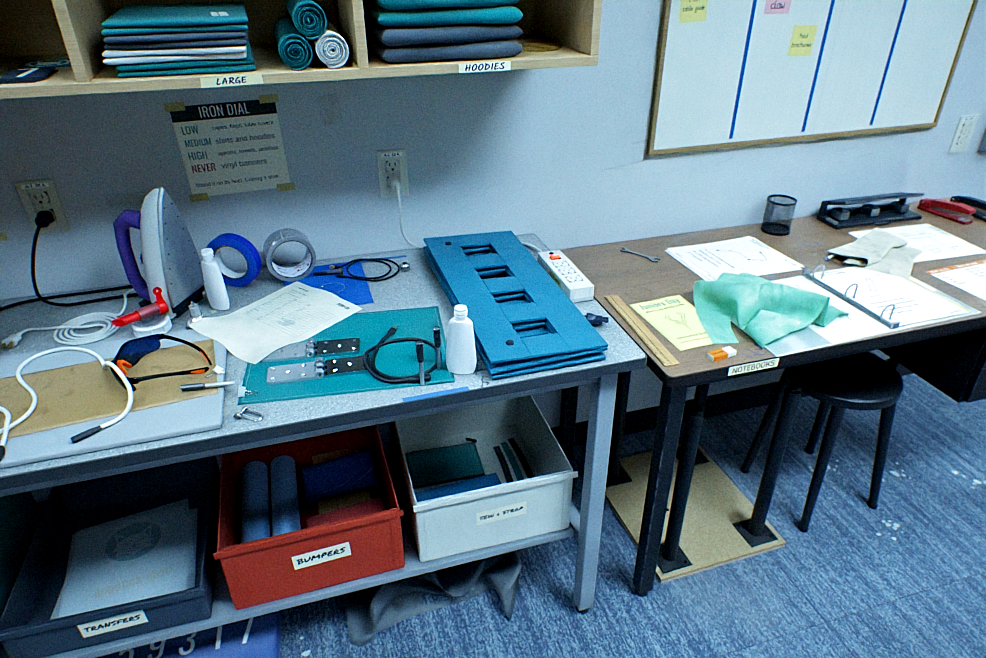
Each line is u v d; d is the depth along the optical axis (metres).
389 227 1.704
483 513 1.535
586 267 1.783
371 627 1.666
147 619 1.385
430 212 1.718
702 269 1.766
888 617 1.721
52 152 1.401
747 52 1.753
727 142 1.868
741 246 1.892
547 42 1.457
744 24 1.713
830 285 1.675
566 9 1.379
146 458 1.079
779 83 1.827
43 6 1.273
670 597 1.771
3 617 1.329
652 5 1.631
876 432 2.348
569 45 1.391
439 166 1.666
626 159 1.813
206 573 1.446
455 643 1.658
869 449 2.272
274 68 1.191
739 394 2.408
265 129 1.502
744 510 2.010
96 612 1.340
